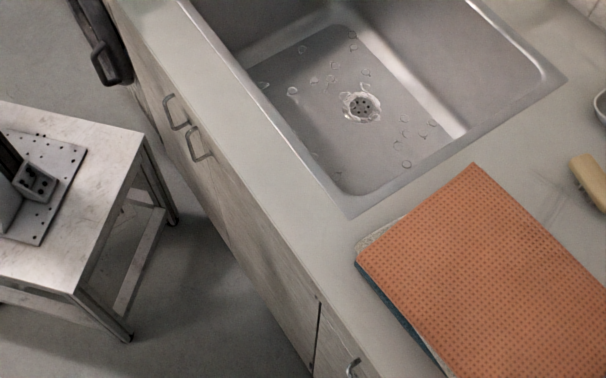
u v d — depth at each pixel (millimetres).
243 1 1120
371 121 1164
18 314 1668
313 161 823
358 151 1133
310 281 757
